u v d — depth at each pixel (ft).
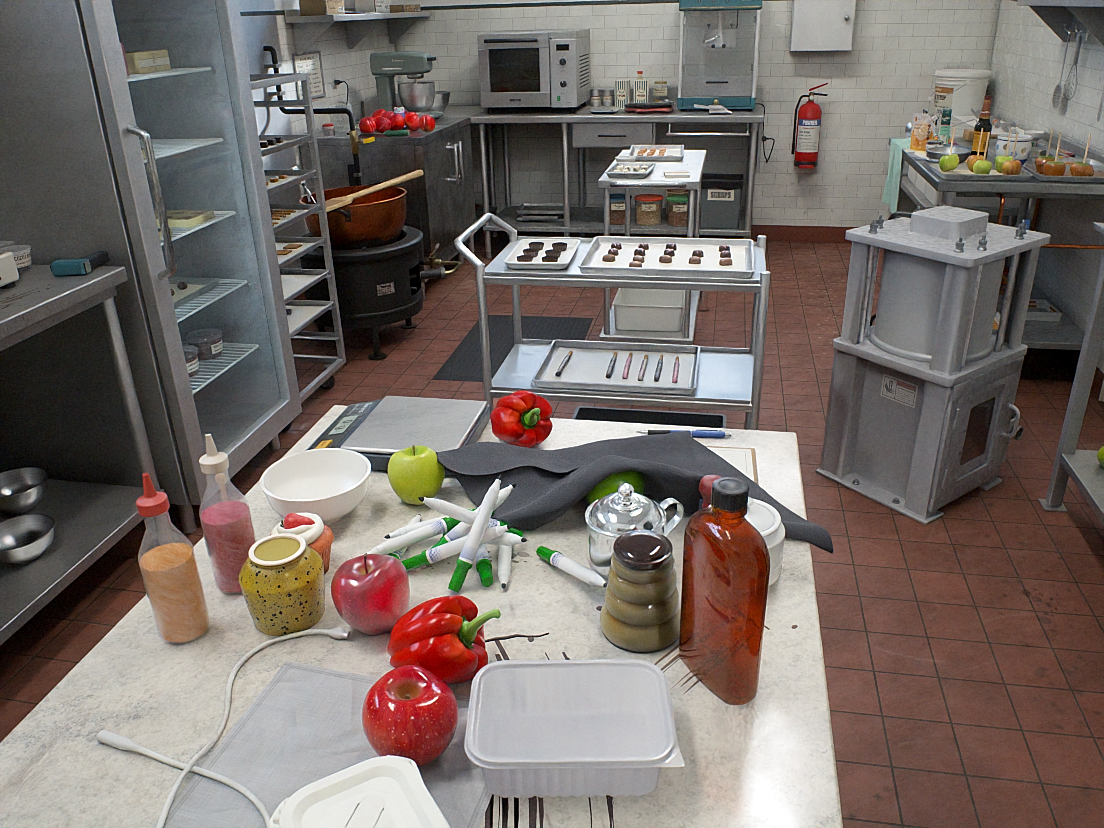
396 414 4.372
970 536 8.675
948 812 5.723
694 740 2.539
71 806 2.368
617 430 4.407
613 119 16.897
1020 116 15.269
